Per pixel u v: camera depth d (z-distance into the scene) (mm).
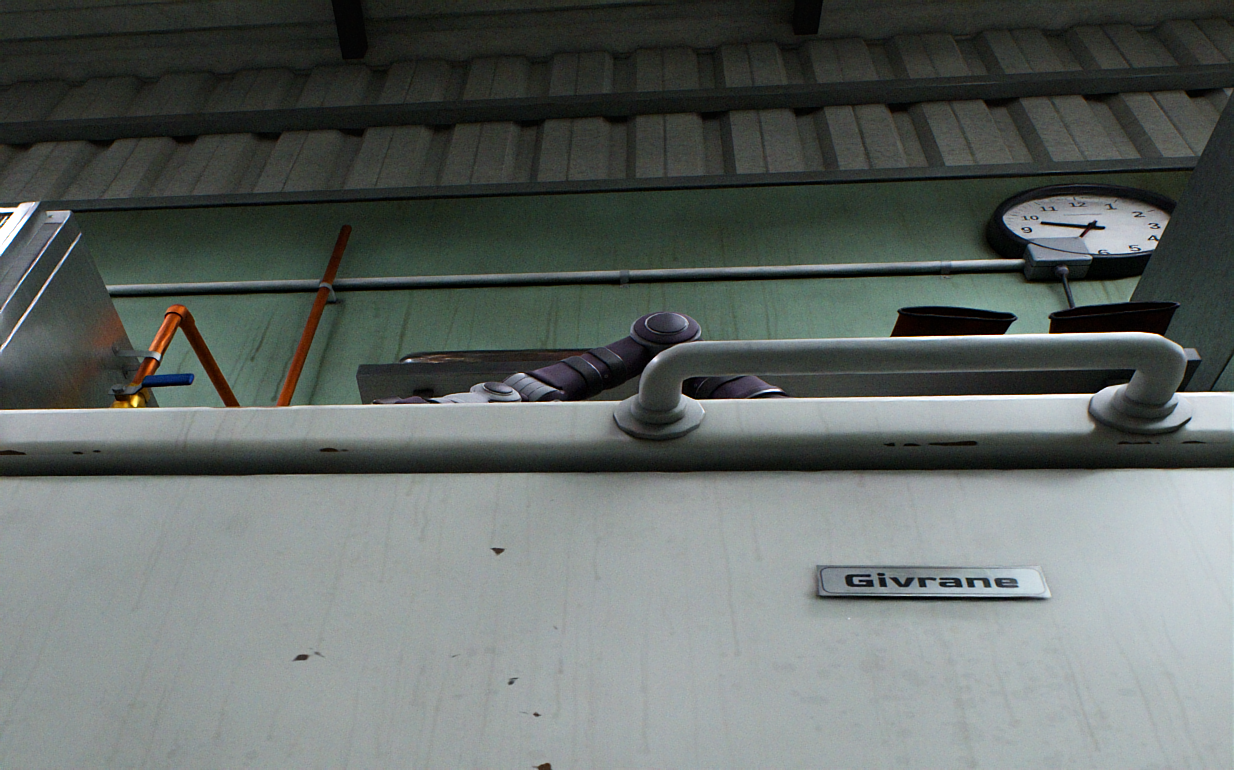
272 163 2544
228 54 2921
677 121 2517
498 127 2574
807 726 457
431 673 494
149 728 486
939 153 2314
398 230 2200
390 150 2539
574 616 511
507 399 960
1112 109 2421
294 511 577
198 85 2901
